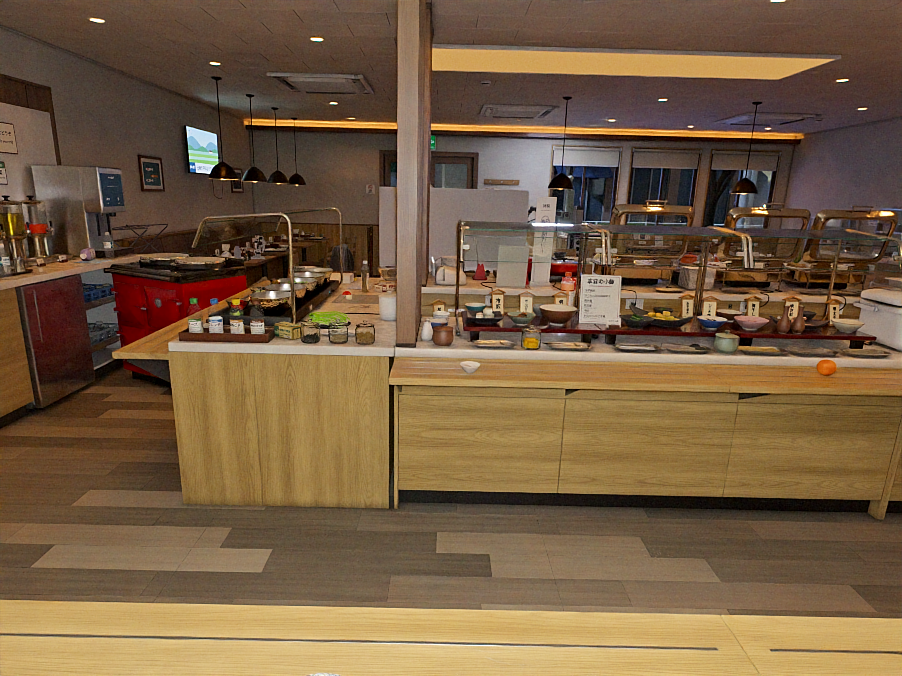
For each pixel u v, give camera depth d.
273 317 2.795
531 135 9.360
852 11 3.415
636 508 2.774
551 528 2.587
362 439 2.625
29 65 4.470
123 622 0.885
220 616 0.903
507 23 3.822
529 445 2.632
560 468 2.662
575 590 2.180
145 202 6.255
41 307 3.692
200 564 2.276
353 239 9.098
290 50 4.699
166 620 0.891
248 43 4.510
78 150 5.091
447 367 2.419
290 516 2.630
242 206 9.268
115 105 5.644
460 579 2.226
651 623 0.911
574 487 2.688
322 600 2.093
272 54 4.850
